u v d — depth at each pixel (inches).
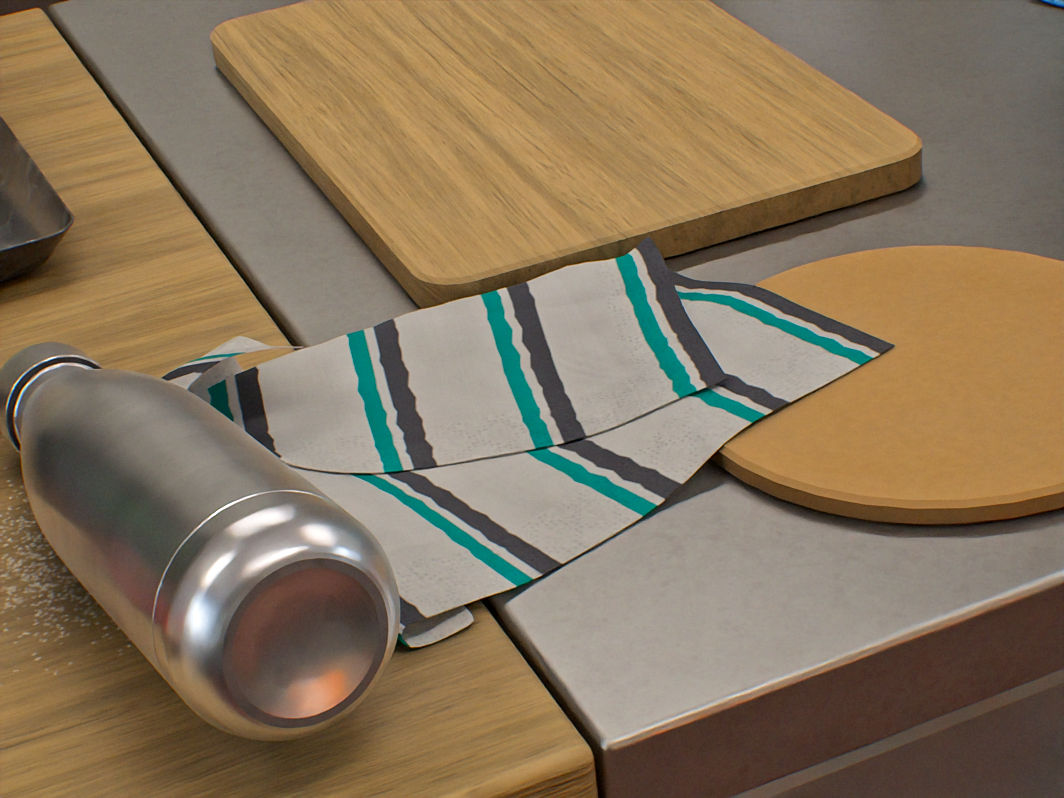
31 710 26.86
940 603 26.88
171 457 25.61
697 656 26.45
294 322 35.09
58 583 29.23
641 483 29.71
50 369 30.94
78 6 49.60
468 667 26.72
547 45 42.60
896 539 28.15
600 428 30.96
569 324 33.27
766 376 31.19
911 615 26.72
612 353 32.72
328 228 38.02
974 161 37.73
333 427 31.58
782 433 29.93
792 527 28.63
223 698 23.54
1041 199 36.20
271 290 36.16
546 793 25.10
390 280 36.04
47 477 27.48
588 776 25.26
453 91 41.03
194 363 30.94
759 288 33.51
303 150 39.73
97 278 37.22
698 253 35.76
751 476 29.38
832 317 32.62
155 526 24.58
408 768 25.17
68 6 49.67
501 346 32.97
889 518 28.36
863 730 26.83
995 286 32.95
